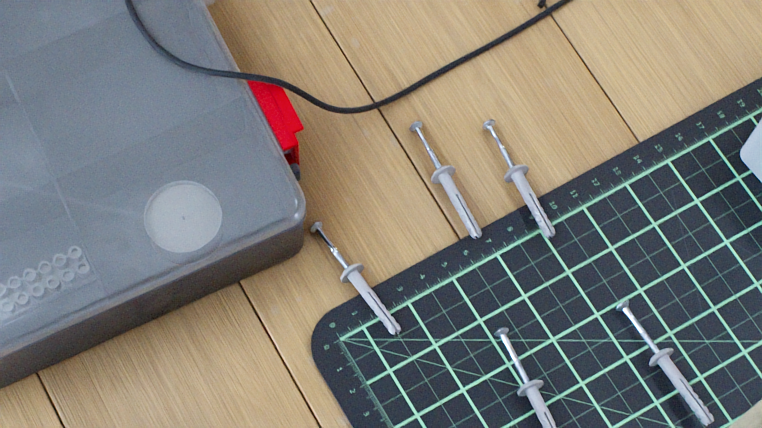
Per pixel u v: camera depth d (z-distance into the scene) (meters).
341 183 0.663
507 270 0.644
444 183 0.652
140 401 0.627
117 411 0.626
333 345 0.632
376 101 0.677
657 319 0.635
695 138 0.665
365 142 0.670
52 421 0.625
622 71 0.681
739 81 0.678
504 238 0.649
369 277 0.646
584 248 0.647
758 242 0.647
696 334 0.632
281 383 0.629
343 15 0.694
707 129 0.667
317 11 0.696
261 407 0.626
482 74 0.681
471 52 0.682
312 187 0.662
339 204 0.659
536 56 0.684
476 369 0.628
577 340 0.632
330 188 0.662
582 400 0.622
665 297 0.638
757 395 0.622
